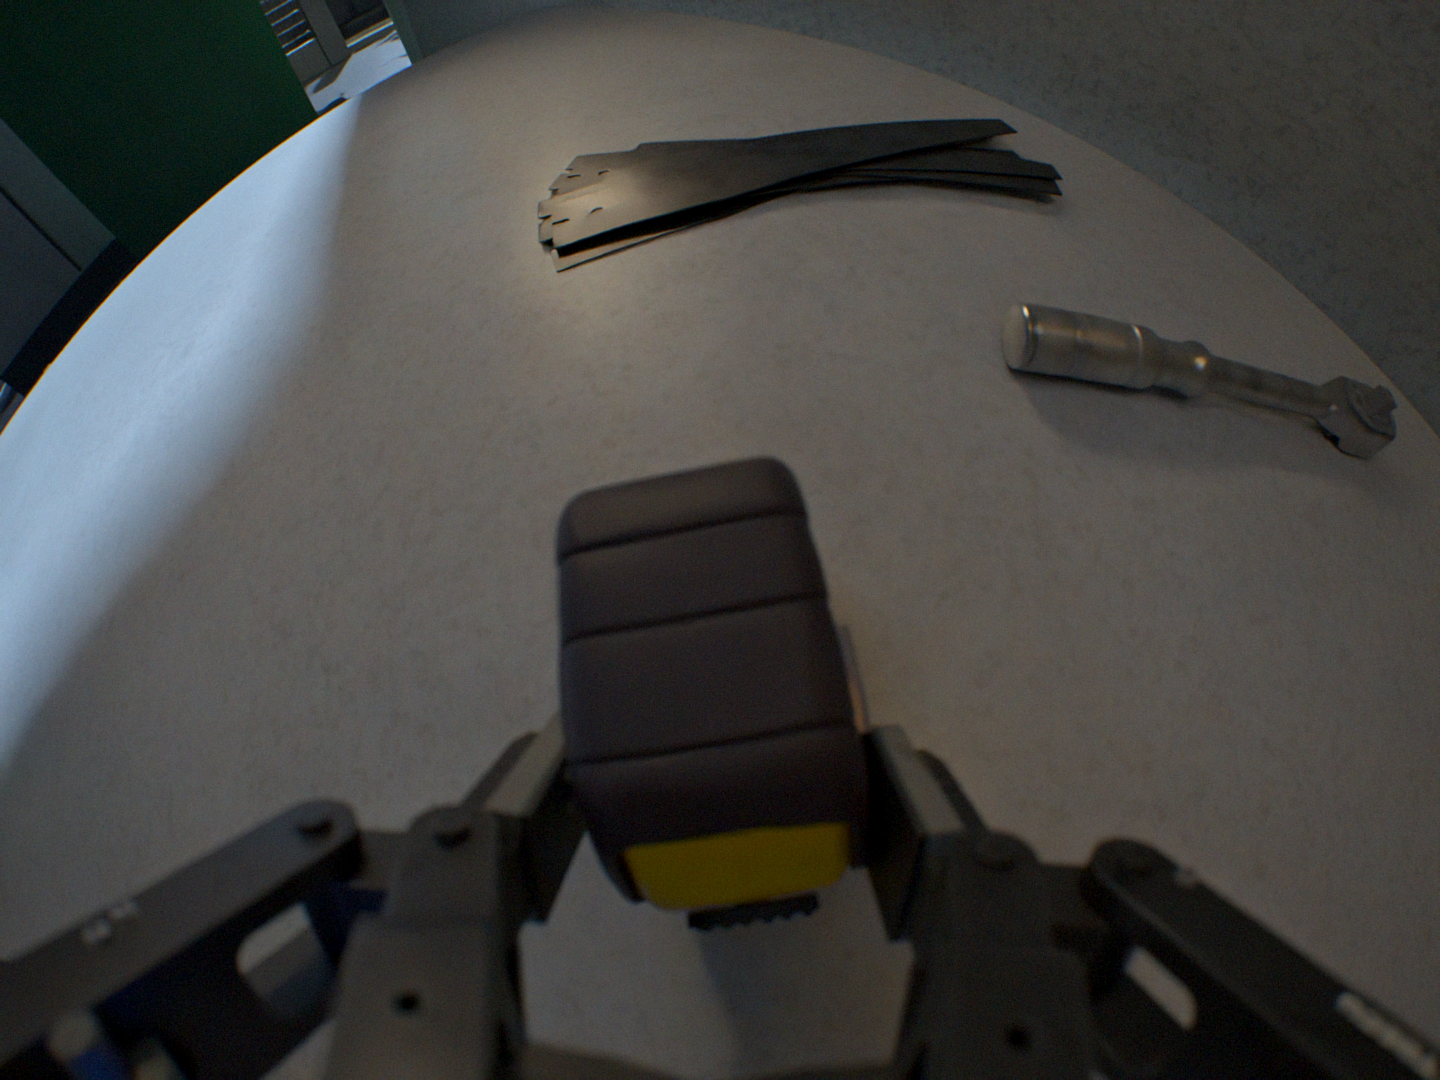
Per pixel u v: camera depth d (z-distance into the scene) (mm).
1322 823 96
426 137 368
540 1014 115
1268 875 96
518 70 421
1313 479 148
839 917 121
